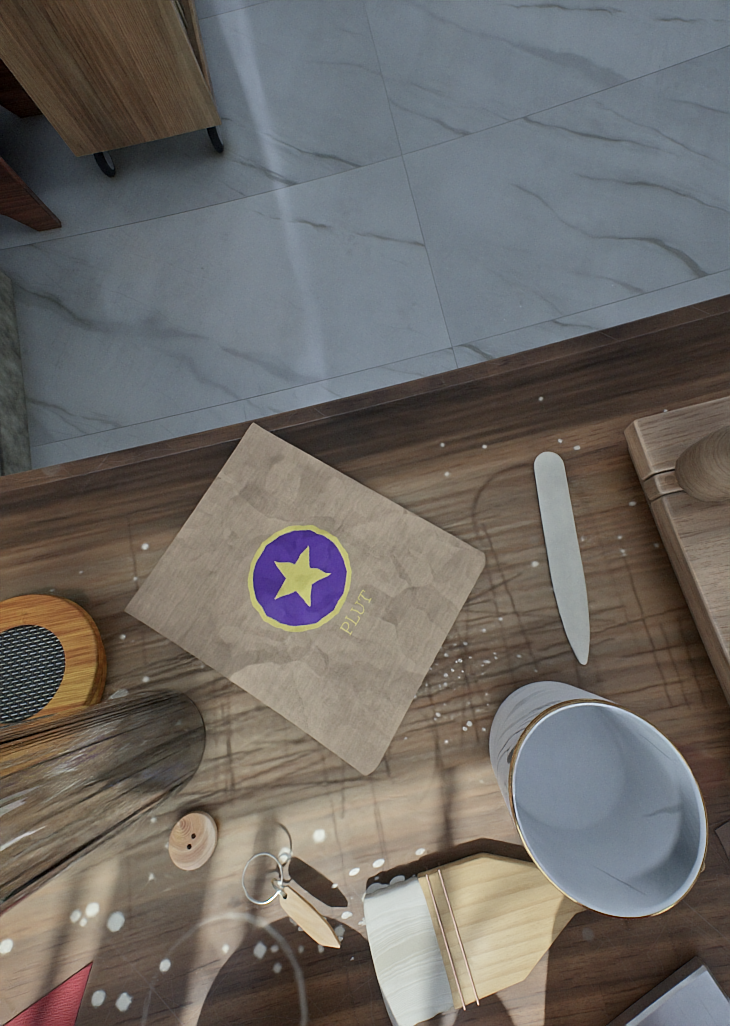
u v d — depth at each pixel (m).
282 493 0.395
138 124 1.426
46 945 0.346
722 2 1.519
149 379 1.432
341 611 0.371
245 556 0.387
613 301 1.363
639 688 0.346
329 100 1.579
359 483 0.392
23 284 1.528
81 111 1.378
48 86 1.320
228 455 0.409
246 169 1.554
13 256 1.550
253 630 0.374
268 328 1.437
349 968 0.328
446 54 1.575
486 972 0.313
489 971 0.313
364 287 1.439
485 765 0.344
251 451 0.405
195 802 0.355
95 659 0.353
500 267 1.414
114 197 1.569
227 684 0.369
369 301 1.428
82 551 0.401
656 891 0.248
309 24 1.641
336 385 1.381
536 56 1.544
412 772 0.346
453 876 0.324
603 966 0.318
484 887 0.322
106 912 0.346
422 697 0.356
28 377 1.462
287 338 1.425
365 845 0.340
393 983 0.315
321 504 0.391
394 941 0.318
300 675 0.364
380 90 1.571
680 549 0.322
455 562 0.371
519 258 1.415
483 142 1.502
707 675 0.345
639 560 0.364
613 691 0.347
